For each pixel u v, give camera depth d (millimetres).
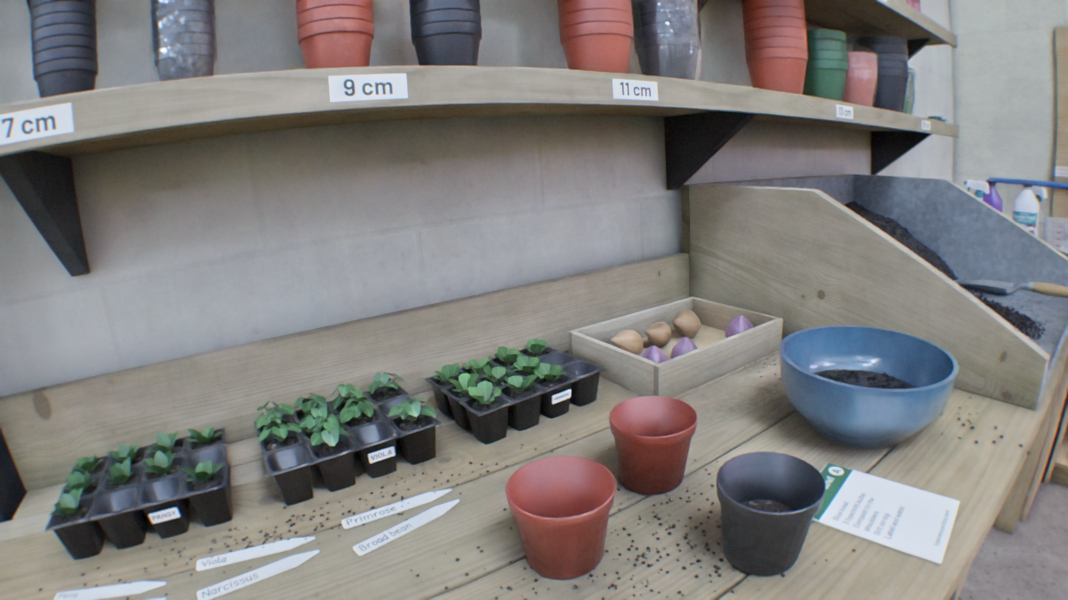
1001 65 1774
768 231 883
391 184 749
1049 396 577
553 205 908
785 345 629
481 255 850
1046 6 1529
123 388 553
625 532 455
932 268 654
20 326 497
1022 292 1027
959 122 2011
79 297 538
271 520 483
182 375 594
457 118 784
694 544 427
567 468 456
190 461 513
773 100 782
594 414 691
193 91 375
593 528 387
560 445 620
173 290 607
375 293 766
